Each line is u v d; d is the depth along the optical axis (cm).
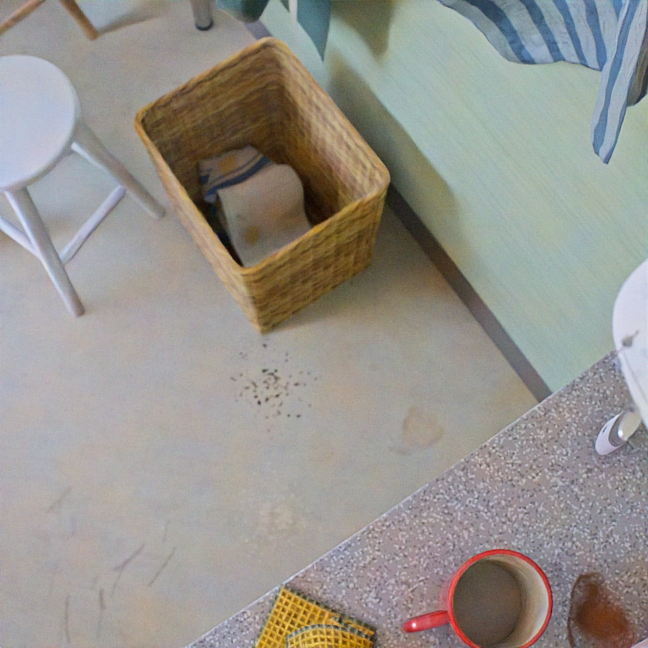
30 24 202.2
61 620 162.1
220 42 199.5
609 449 78.0
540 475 80.2
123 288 181.9
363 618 76.6
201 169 176.5
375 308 180.1
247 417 173.7
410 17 127.8
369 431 172.6
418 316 179.5
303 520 167.7
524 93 112.5
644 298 27.5
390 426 172.9
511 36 99.3
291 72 158.9
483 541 78.5
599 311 129.1
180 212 171.2
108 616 162.4
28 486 169.9
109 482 170.1
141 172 189.8
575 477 80.1
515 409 173.6
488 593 76.5
